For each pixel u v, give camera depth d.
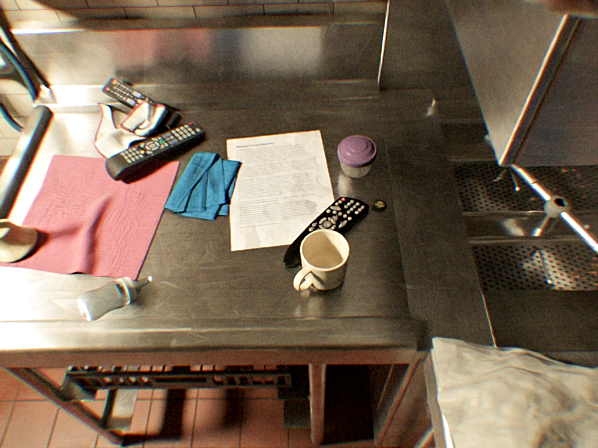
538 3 0.277
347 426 1.540
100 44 1.104
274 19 1.074
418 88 1.191
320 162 1.050
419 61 1.129
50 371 1.671
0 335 0.811
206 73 1.166
